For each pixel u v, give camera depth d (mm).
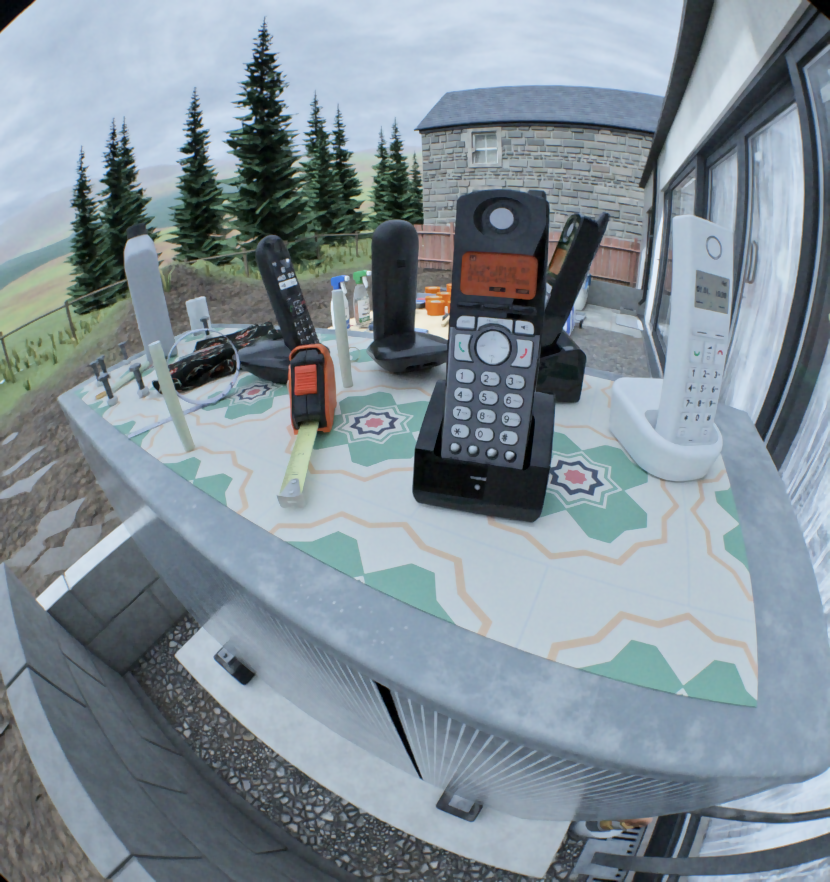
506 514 203
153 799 332
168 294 5467
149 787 363
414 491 216
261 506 222
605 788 136
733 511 196
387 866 509
